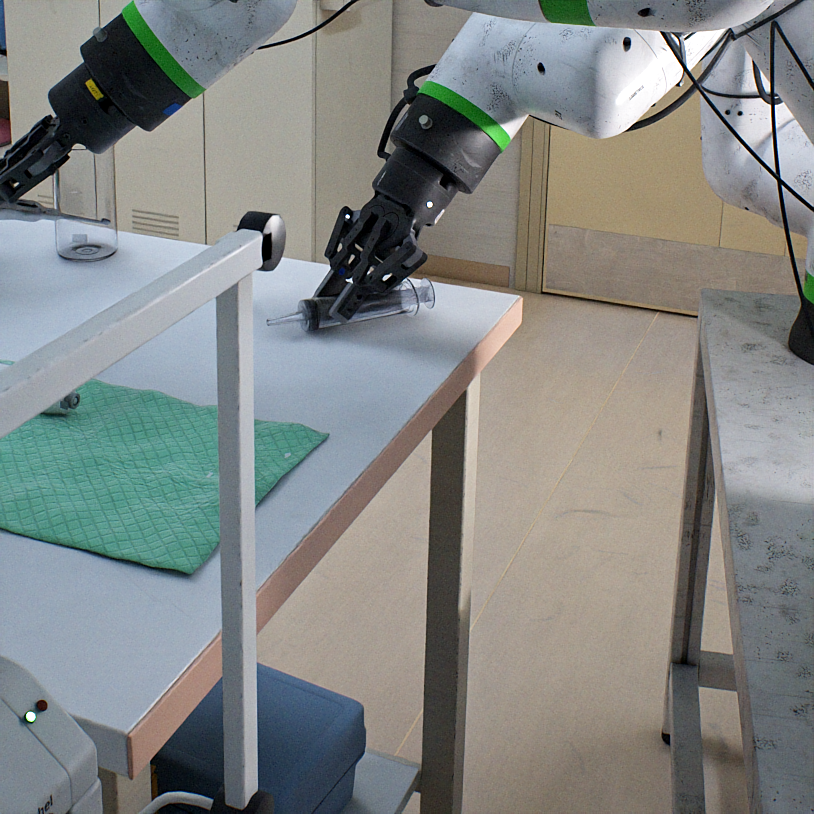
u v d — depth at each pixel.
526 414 2.878
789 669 0.962
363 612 2.168
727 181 1.594
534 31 1.243
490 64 1.277
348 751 1.403
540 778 1.797
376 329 1.302
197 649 0.808
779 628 1.010
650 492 2.554
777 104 1.460
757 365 1.488
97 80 1.162
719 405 1.388
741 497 1.203
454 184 1.296
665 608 2.184
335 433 1.088
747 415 1.365
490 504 2.507
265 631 2.115
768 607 1.037
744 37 1.067
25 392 0.425
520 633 2.116
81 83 1.179
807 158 1.489
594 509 2.492
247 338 0.600
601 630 2.124
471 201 3.615
